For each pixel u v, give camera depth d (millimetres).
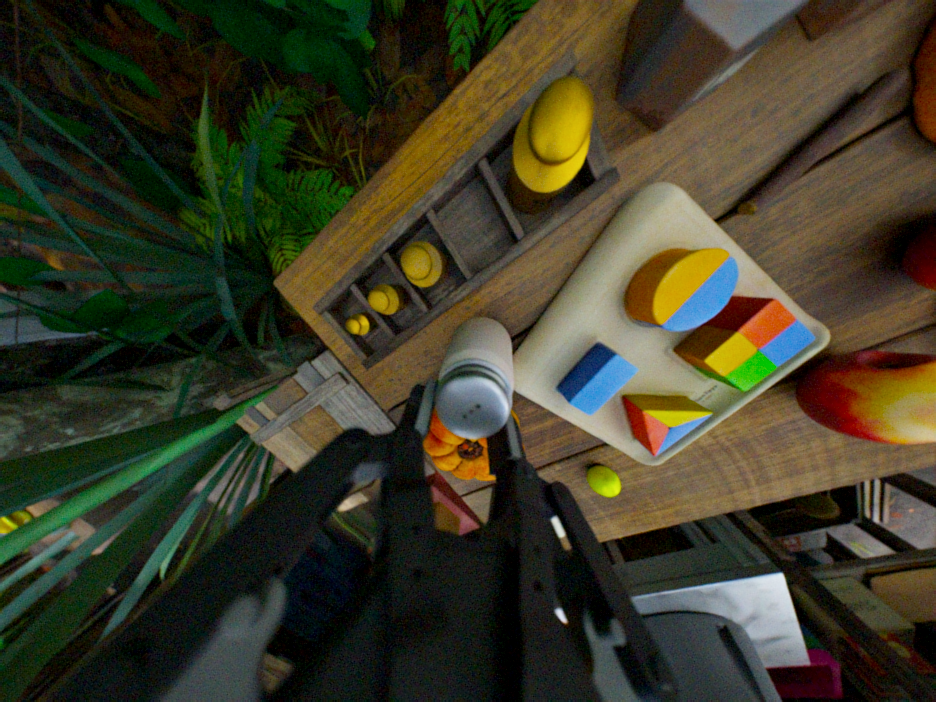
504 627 53
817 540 1151
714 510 246
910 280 146
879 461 201
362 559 1563
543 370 177
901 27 107
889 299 151
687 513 252
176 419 490
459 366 102
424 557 52
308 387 482
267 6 480
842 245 142
